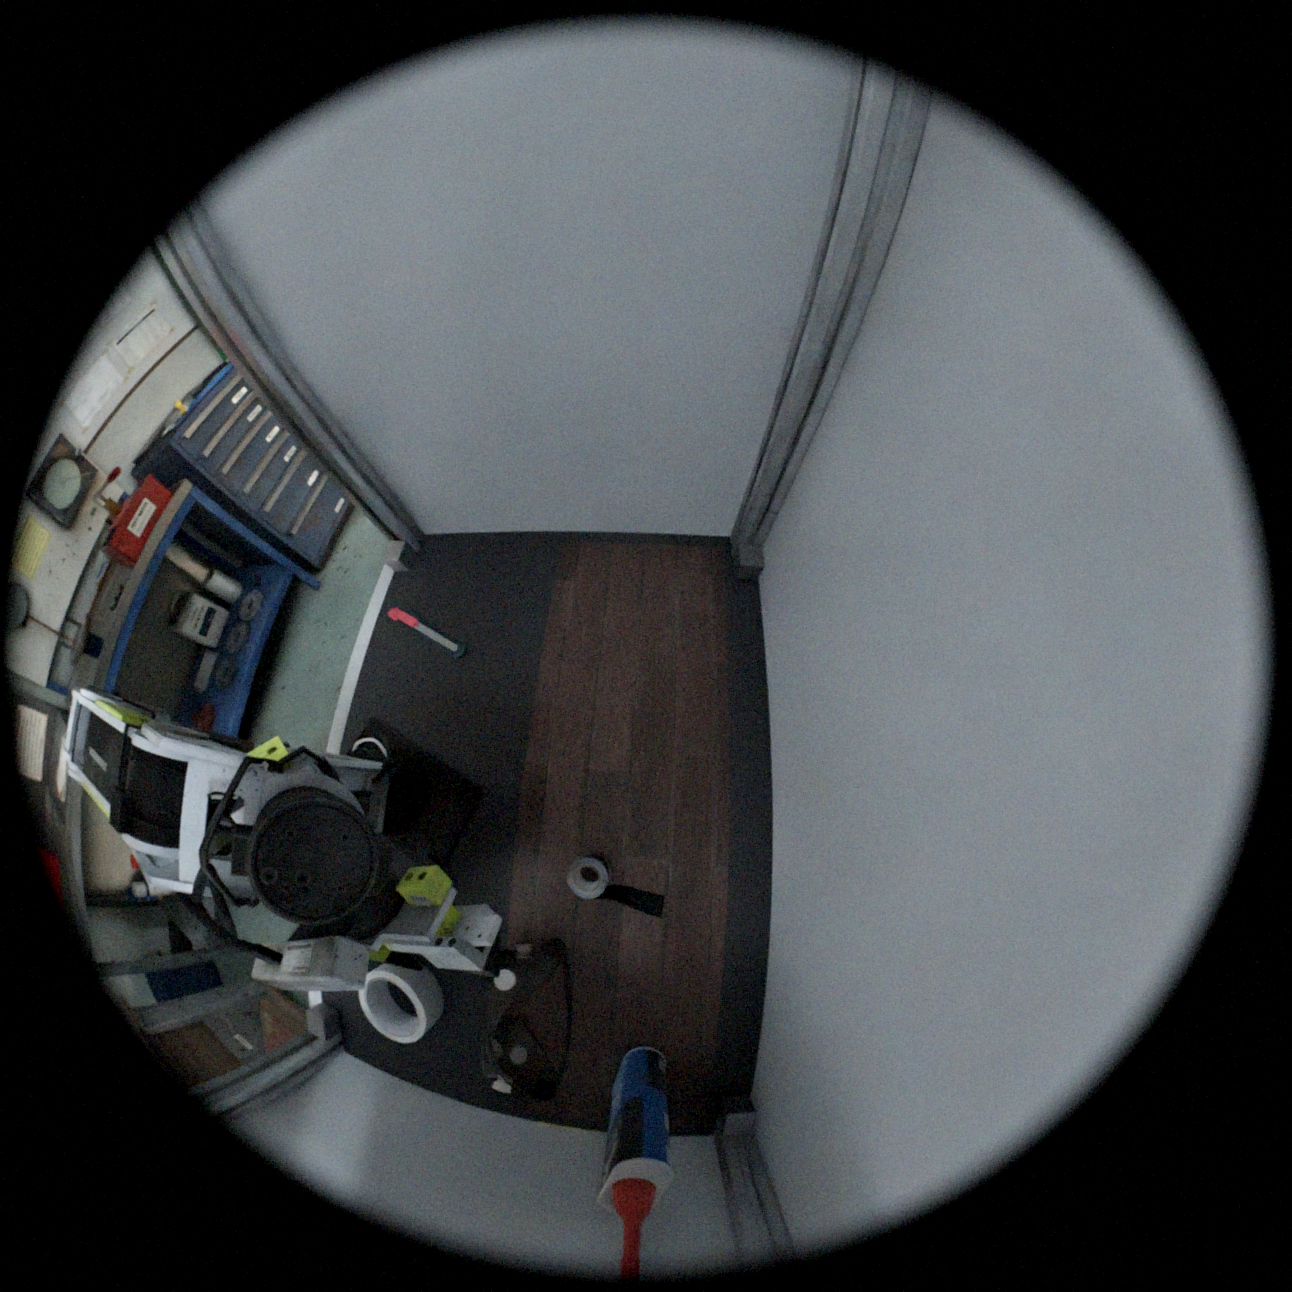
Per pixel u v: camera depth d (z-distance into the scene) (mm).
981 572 125
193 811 91
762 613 468
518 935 329
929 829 144
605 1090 251
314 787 146
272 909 87
